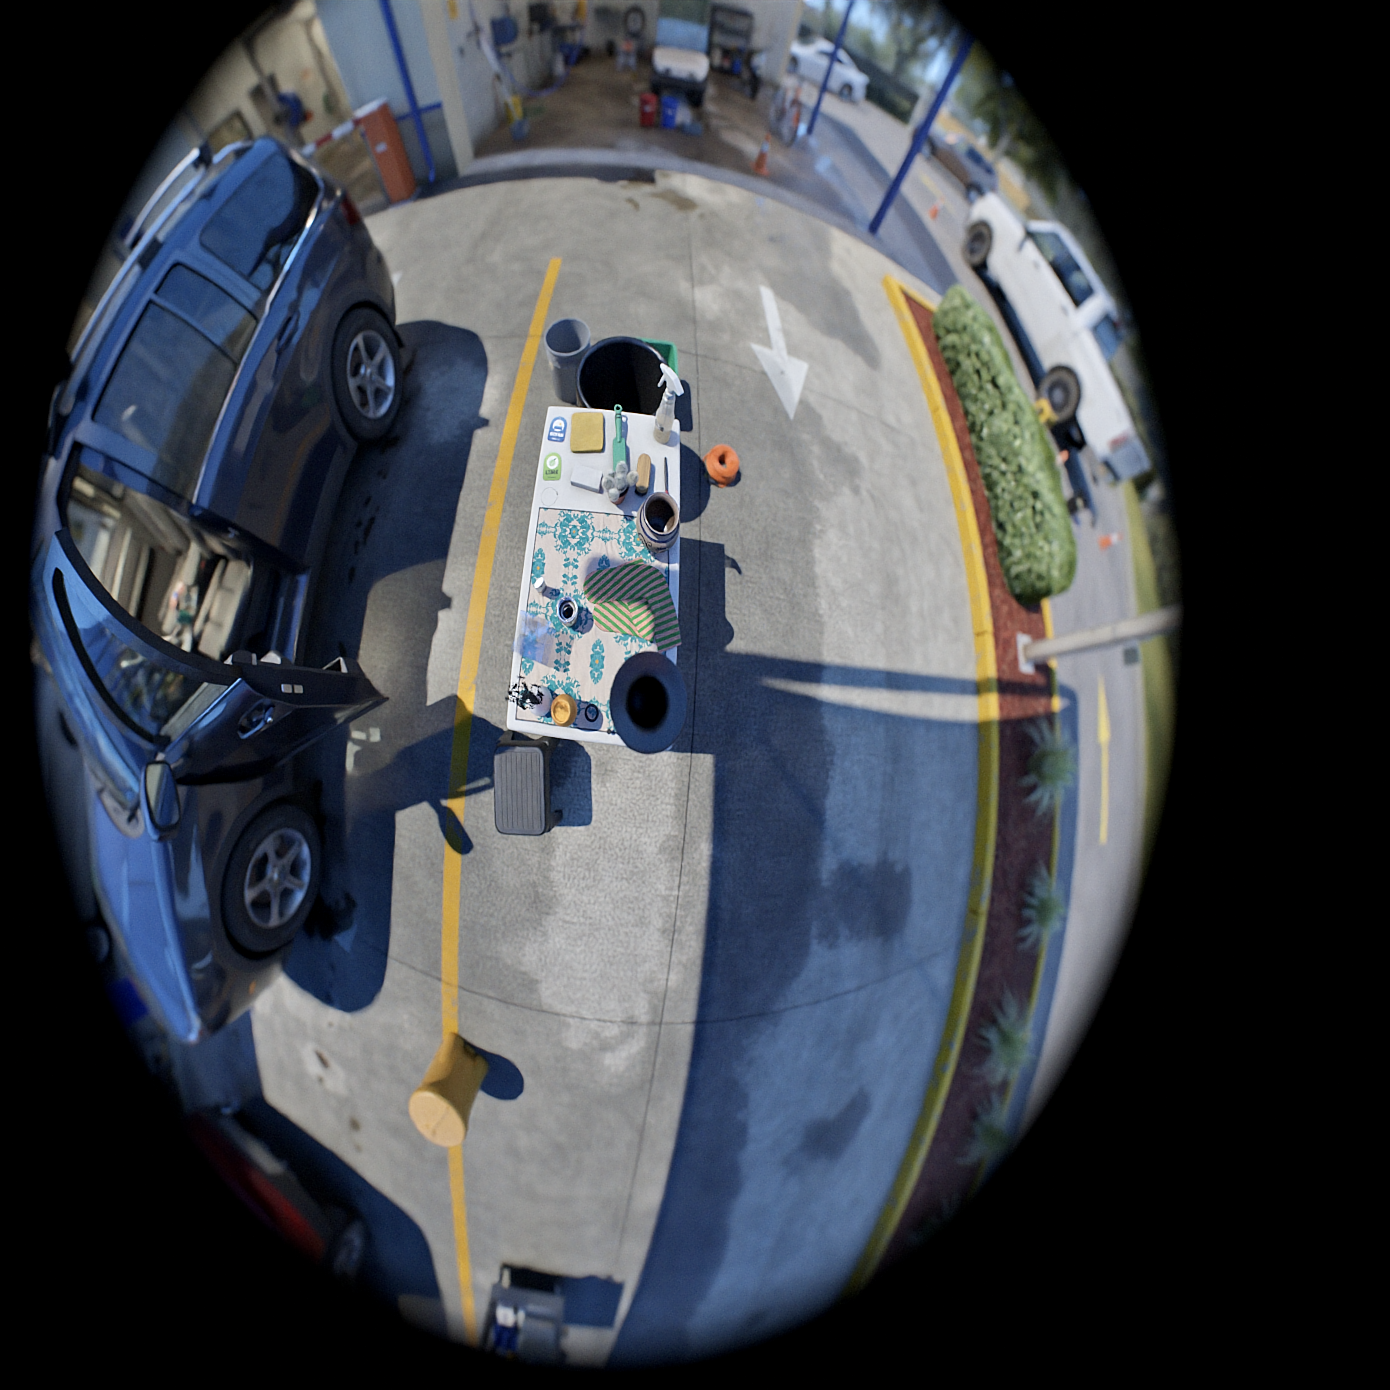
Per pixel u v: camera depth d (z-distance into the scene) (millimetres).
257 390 898
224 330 900
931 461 2056
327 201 959
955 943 1307
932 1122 858
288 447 1142
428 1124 855
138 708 492
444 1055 1141
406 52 1441
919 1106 1004
